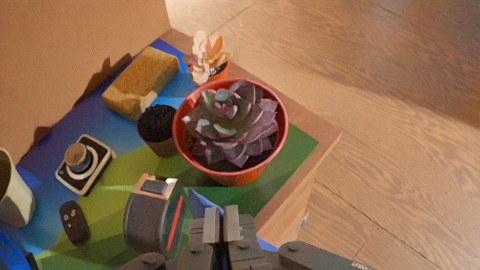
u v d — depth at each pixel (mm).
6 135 406
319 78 1688
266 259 129
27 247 373
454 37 1864
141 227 320
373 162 1433
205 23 1941
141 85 475
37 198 414
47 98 445
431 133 1496
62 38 414
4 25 321
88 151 412
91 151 427
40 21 368
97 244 381
